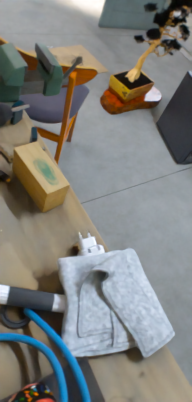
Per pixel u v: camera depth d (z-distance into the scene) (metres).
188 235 1.800
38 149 0.597
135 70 2.183
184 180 2.081
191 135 1.966
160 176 2.030
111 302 0.503
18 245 0.544
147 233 1.717
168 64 3.062
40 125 1.971
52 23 2.836
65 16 3.002
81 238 0.556
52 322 0.484
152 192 1.919
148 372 0.482
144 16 3.210
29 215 0.587
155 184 1.970
